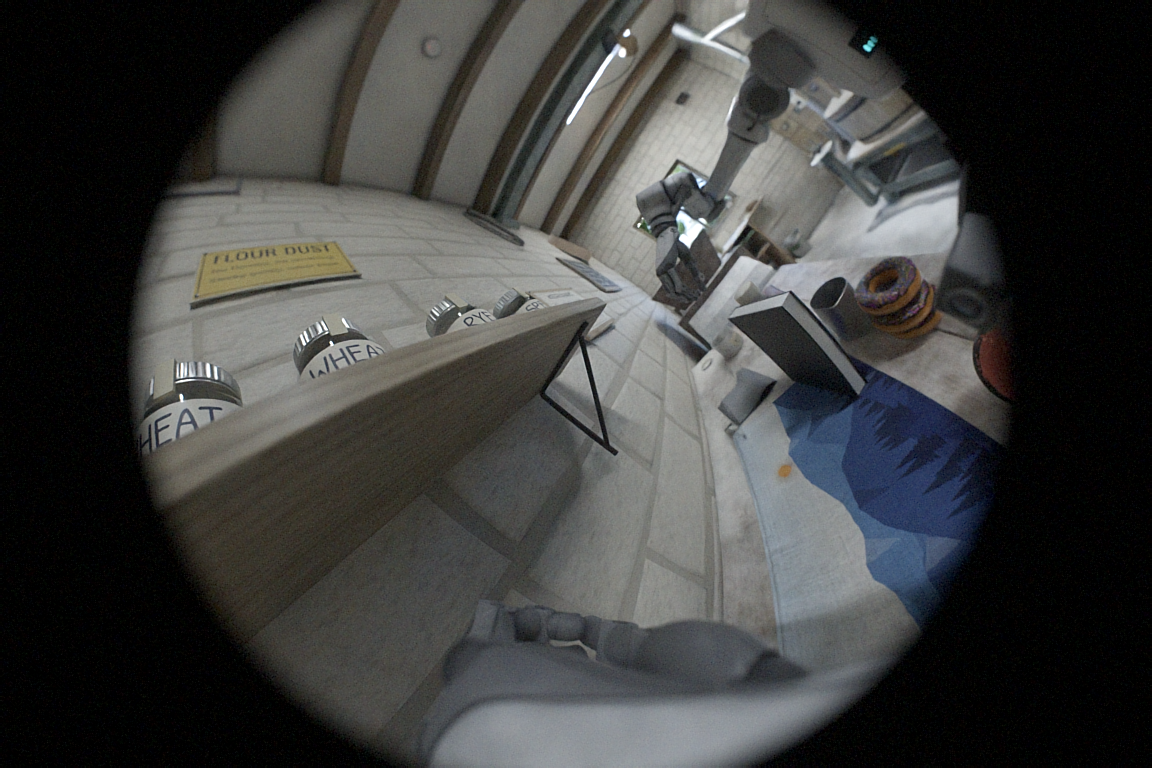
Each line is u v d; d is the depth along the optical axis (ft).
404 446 0.314
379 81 1.519
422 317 1.183
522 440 0.935
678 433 1.667
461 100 2.536
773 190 6.101
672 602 0.604
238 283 0.474
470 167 4.244
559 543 0.663
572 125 5.369
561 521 0.735
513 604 0.447
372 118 1.920
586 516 0.796
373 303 1.021
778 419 1.137
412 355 0.275
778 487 0.838
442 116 2.687
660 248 1.381
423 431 0.346
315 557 0.197
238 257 0.520
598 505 0.861
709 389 2.354
